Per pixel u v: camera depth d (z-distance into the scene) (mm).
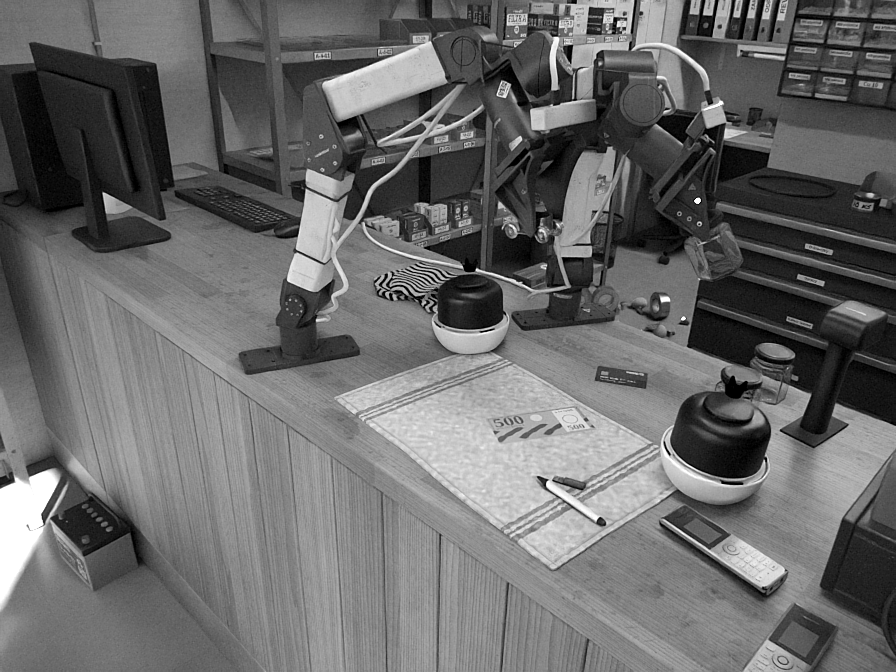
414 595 1031
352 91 1005
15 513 2227
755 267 2434
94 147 1615
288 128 2725
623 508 922
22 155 1890
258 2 2476
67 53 1588
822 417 1076
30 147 1851
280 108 2216
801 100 2545
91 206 1694
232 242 1776
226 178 2311
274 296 1492
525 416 1106
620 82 930
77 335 1829
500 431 1067
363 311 1439
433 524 938
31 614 1885
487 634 930
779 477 996
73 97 1593
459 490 944
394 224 2775
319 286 1163
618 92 933
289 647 1451
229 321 1380
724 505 939
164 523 1800
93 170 1665
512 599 868
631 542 872
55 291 1848
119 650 1795
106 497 2145
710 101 922
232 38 2454
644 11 4090
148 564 2040
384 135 2836
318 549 1210
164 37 2294
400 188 3233
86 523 1983
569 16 3068
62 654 1779
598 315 1432
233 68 2492
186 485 1590
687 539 857
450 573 947
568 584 808
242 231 1852
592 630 782
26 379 2343
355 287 1547
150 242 1741
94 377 1838
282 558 1333
